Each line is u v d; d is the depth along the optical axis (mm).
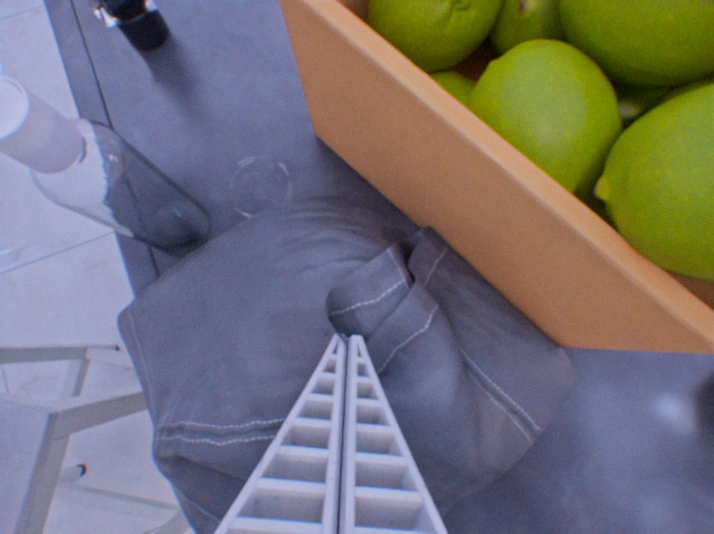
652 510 219
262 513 110
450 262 209
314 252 184
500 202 148
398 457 116
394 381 170
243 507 99
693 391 229
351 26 139
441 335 164
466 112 133
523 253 166
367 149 206
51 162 136
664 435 225
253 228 212
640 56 132
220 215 248
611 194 121
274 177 252
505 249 176
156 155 255
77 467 1005
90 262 1116
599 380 231
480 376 202
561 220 128
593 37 137
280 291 186
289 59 265
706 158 97
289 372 189
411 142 163
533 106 138
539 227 141
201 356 218
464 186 159
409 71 136
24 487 397
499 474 193
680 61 129
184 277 222
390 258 162
